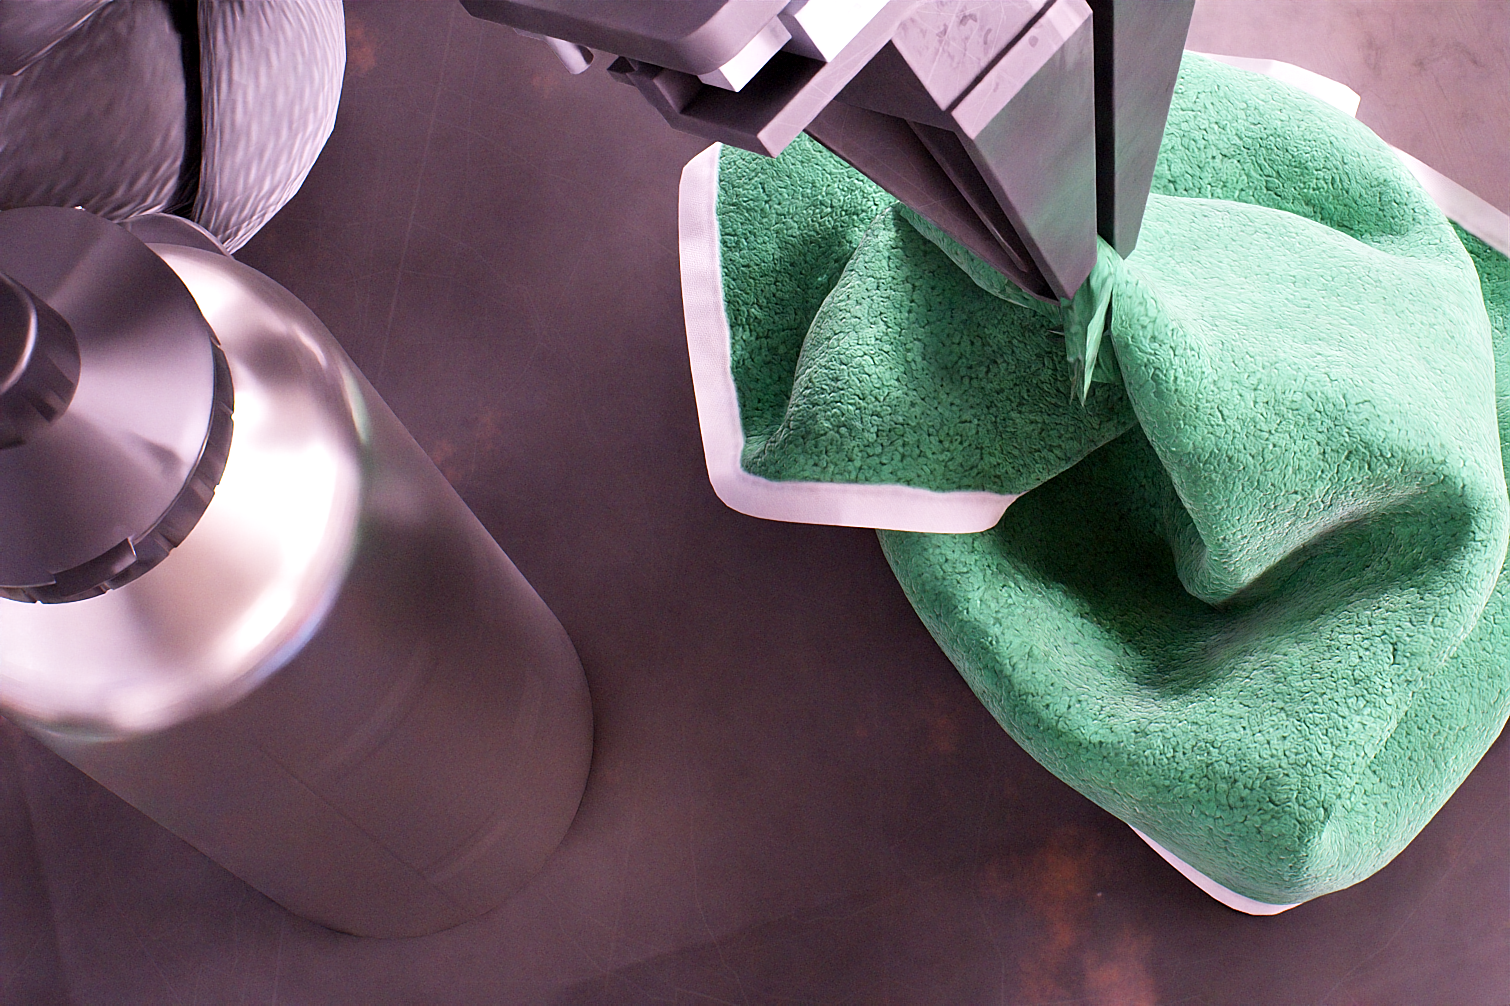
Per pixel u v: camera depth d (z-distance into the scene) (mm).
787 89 422
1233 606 558
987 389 548
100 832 583
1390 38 608
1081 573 562
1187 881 563
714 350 573
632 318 614
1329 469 523
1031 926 562
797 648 586
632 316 614
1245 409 520
